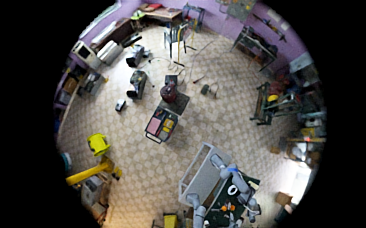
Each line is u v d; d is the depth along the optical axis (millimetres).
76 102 1562
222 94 2107
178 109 1906
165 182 1653
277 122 2264
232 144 1955
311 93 1570
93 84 1534
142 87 1783
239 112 2099
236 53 2439
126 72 1884
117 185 1478
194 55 2190
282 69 2161
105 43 1508
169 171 1702
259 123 2065
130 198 1471
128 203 1436
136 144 1695
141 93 1792
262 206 1797
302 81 1623
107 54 1568
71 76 1250
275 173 2010
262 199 1834
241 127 2047
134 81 1588
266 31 1481
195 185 1128
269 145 2100
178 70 2056
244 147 1984
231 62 2328
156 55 2053
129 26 1782
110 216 1244
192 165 1779
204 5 1581
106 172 1470
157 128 1227
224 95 2110
